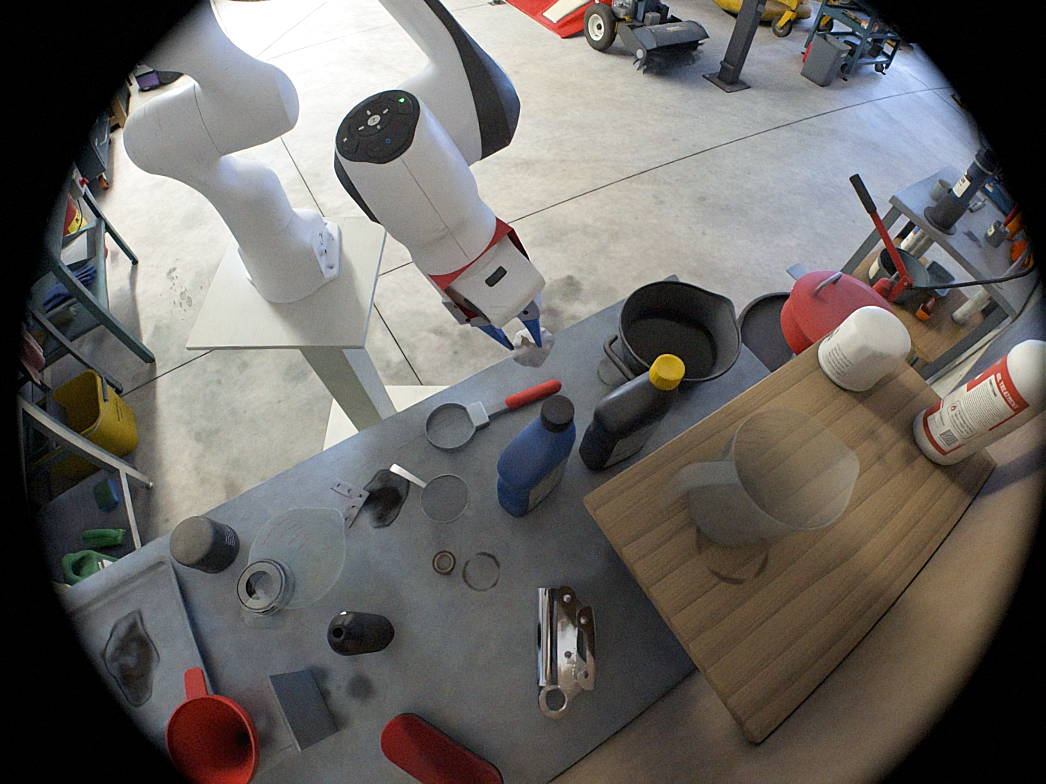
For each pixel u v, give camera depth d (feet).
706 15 12.748
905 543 1.329
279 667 1.870
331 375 3.610
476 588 2.093
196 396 5.673
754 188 8.357
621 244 7.371
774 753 0.982
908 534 1.344
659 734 1.547
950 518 1.373
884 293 4.237
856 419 1.539
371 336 6.257
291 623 1.963
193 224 7.199
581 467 2.404
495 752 1.774
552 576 2.137
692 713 1.540
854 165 9.127
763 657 1.165
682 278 7.086
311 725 1.579
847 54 11.170
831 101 10.563
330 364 3.464
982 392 1.221
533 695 1.891
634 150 8.674
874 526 1.354
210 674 1.822
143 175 7.869
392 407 4.749
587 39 10.751
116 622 1.857
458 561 2.146
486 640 1.989
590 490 2.347
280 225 2.333
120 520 4.226
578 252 7.230
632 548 1.295
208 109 1.695
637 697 1.903
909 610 1.139
